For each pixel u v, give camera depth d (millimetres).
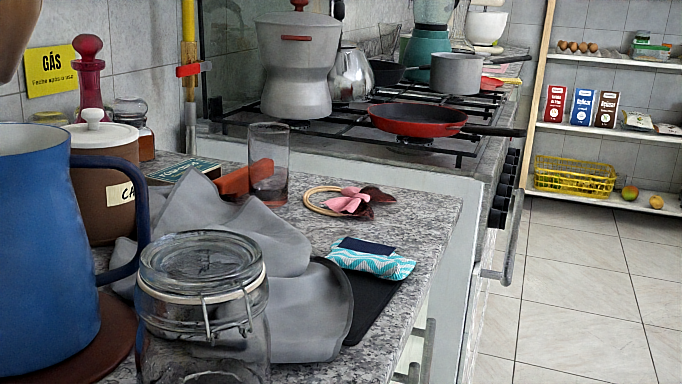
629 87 3301
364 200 810
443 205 852
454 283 1119
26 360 433
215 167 895
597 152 3455
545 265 2727
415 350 904
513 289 2492
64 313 445
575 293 2487
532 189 3316
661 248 2983
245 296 360
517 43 3422
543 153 3555
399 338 527
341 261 637
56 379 437
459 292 1121
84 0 942
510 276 1186
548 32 3029
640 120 3082
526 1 3342
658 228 3240
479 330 1695
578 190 3330
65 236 442
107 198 650
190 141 1106
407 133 1114
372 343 517
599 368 1995
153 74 1140
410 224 778
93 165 460
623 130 3104
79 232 459
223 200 814
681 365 2035
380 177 1105
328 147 1187
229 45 1398
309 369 478
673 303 2449
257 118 1397
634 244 3013
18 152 481
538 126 3519
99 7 976
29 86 860
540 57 3076
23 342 429
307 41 1148
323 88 1225
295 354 471
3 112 830
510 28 3410
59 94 923
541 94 3461
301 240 649
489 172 1049
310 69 1178
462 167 1105
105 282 494
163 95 1181
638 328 2249
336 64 1380
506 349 2073
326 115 1239
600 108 3111
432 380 1197
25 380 434
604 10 3230
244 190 845
